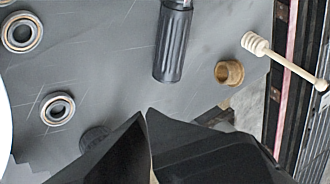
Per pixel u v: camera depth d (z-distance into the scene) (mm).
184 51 314
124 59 314
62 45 271
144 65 331
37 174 284
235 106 2157
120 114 346
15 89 267
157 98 364
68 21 264
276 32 1928
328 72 2708
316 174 4040
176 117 398
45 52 266
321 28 2113
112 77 317
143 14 300
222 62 379
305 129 2760
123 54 310
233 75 373
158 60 315
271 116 2369
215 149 91
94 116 329
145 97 354
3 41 234
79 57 286
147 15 303
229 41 381
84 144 322
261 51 378
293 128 2795
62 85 291
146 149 159
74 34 272
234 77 375
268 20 401
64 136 320
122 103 340
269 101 2308
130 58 317
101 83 313
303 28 2094
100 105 326
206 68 383
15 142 292
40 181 278
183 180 94
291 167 3177
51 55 270
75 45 278
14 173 277
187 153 94
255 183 84
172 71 316
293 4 1736
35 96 281
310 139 3245
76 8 262
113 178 119
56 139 317
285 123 2635
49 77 280
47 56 269
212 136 96
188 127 113
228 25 367
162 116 143
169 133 115
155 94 359
